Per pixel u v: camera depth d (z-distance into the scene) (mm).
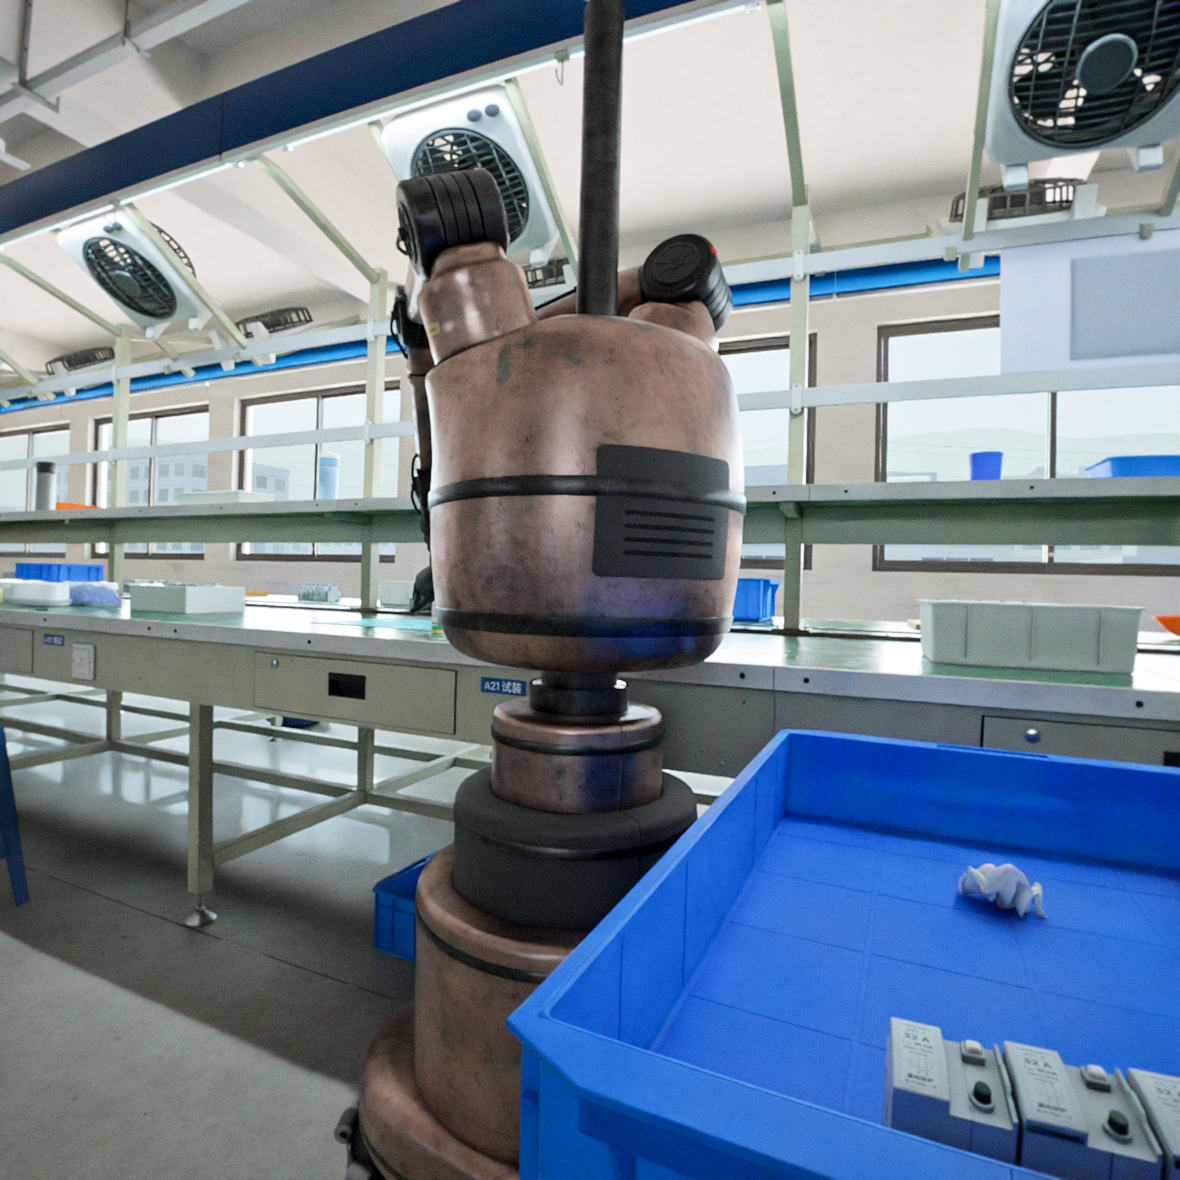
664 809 769
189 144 1606
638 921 330
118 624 1538
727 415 738
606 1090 206
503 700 1161
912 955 447
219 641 1405
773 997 399
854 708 942
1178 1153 204
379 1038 863
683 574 690
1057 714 846
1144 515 1369
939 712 900
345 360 3080
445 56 1312
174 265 2101
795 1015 382
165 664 1502
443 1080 718
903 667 998
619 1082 210
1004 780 653
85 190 1771
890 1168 178
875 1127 192
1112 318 1384
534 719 772
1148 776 602
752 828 576
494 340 713
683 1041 358
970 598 4436
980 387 1479
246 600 2771
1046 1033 364
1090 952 450
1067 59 1137
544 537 661
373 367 2152
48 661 1682
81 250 2093
